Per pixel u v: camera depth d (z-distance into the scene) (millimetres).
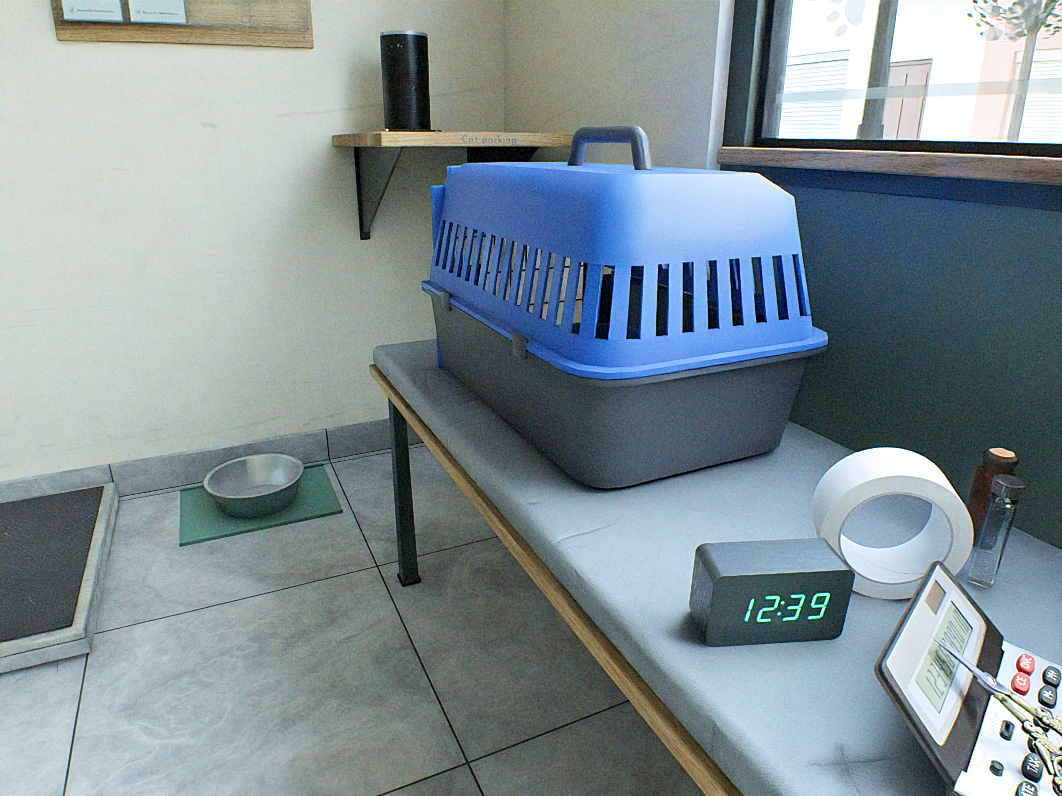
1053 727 347
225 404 1600
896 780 357
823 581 446
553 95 1430
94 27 1246
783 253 655
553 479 690
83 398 1459
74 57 1256
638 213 580
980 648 409
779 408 709
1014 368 700
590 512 629
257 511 1456
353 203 1579
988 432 736
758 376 672
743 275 636
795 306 669
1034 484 698
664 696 444
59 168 1305
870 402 874
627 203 577
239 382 1598
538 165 824
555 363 610
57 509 1373
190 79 1355
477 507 733
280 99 1440
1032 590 514
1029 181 603
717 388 653
